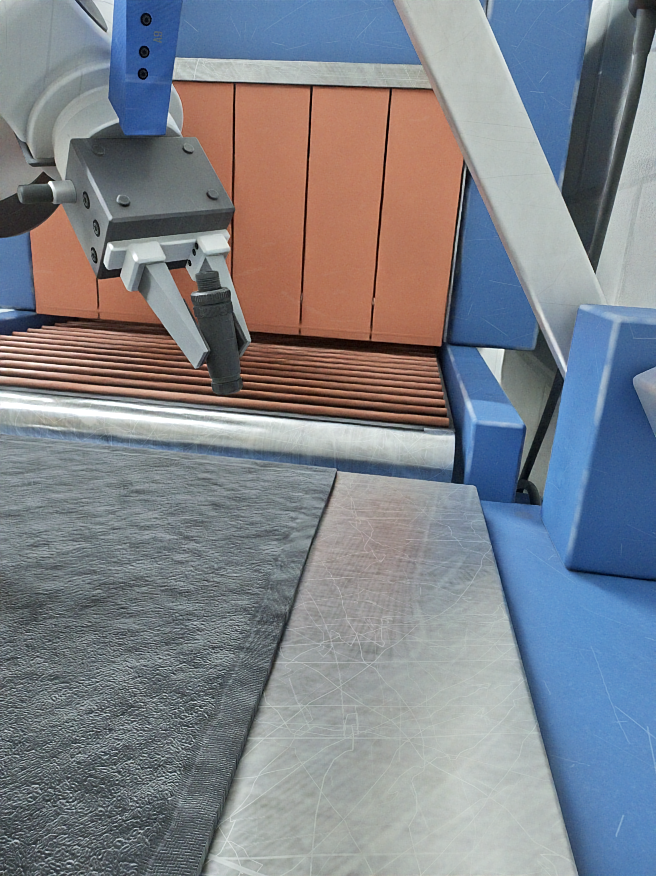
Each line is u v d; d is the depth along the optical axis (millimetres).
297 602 214
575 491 272
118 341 584
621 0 583
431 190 551
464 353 559
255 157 563
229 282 326
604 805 159
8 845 120
